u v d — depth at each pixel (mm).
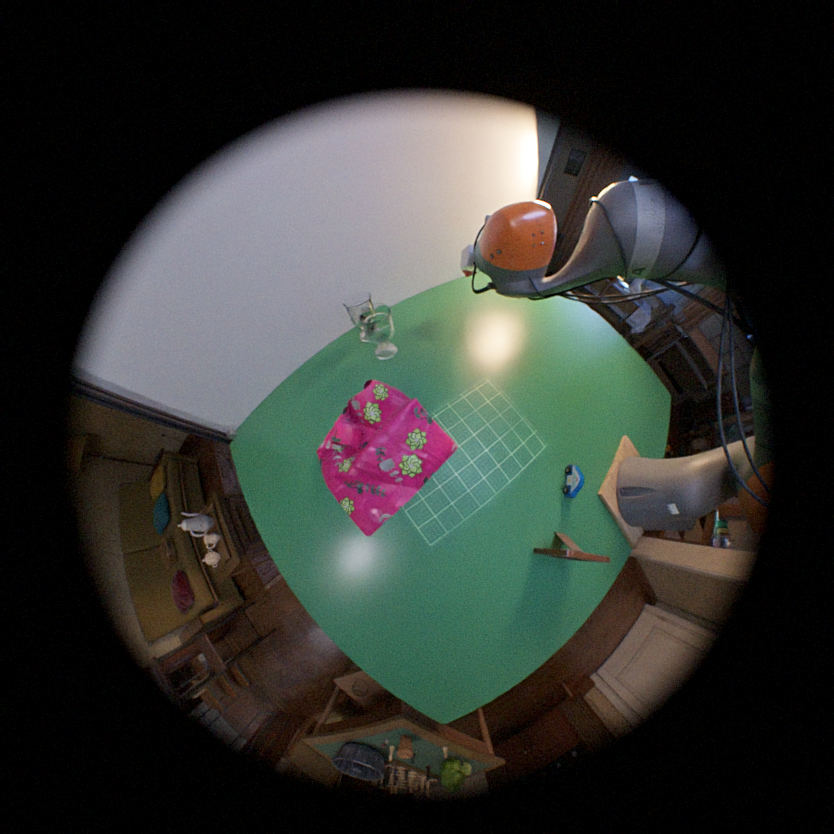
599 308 1230
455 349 470
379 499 362
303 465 398
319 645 868
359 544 345
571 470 344
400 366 460
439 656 259
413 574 324
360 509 355
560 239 1447
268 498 378
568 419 399
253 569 1050
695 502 121
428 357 465
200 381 257
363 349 487
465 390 429
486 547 332
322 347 499
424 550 336
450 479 373
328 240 241
